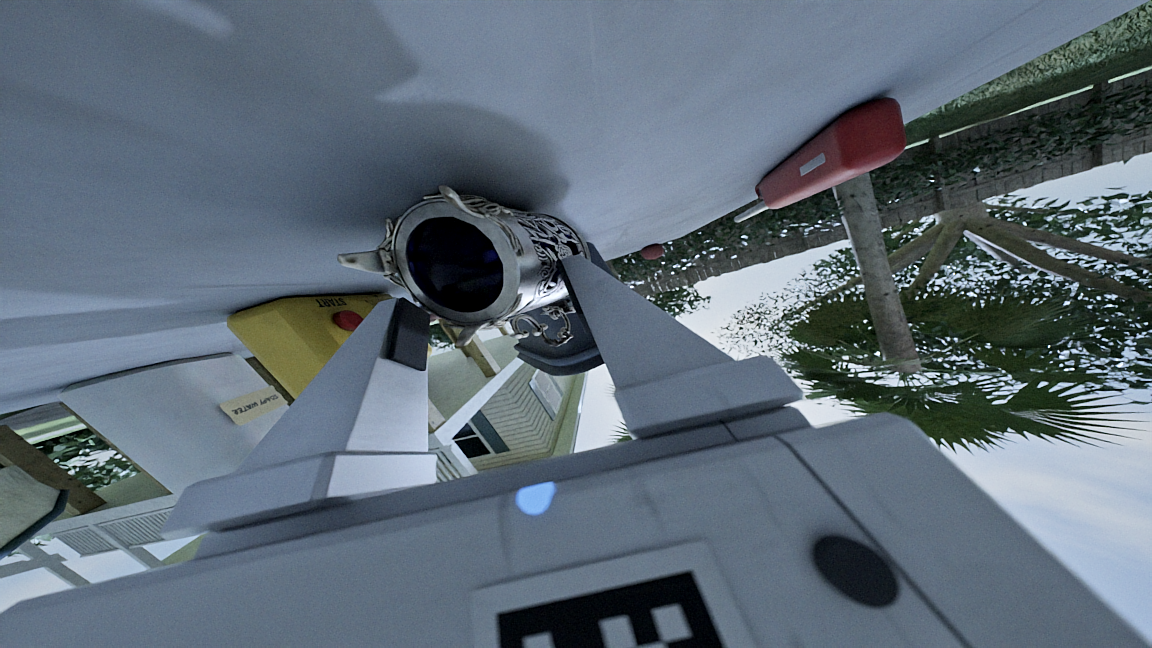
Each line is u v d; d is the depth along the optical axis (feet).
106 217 0.169
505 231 0.246
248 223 0.221
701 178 0.535
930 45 0.276
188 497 0.177
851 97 0.352
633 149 0.306
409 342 0.296
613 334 0.222
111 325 0.352
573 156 0.279
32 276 0.204
